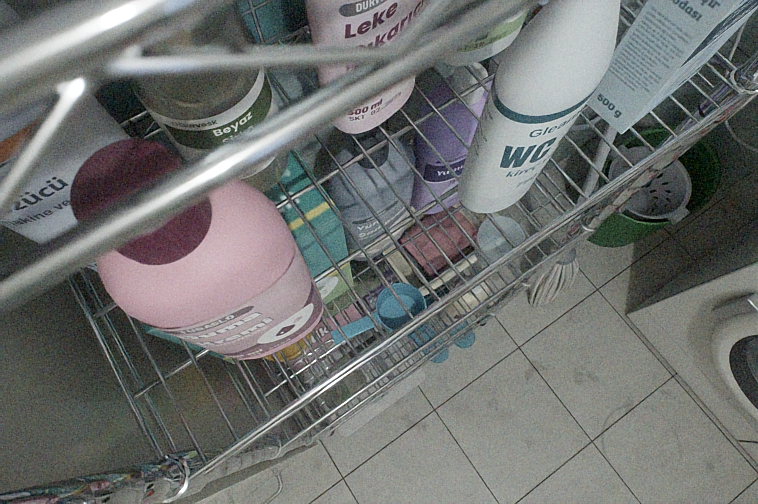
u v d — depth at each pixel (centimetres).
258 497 138.6
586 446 142.6
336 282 65.2
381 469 140.7
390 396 144.9
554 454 141.9
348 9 29.0
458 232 105.2
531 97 25.5
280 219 21.9
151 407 37.7
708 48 36.6
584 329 153.6
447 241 104.5
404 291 70.1
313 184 41.1
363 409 143.7
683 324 131.8
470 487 139.2
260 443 56.5
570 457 141.7
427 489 139.1
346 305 101.8
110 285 19.0
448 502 138.0
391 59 7.1
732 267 112.7
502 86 26.3
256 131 6.9
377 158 49.9
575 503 137.9
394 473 140.4
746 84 43.1
